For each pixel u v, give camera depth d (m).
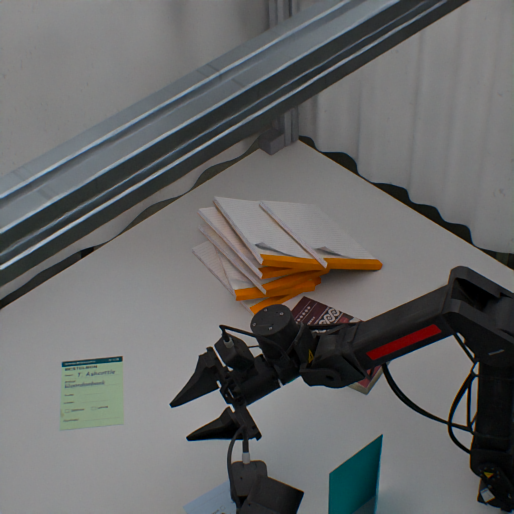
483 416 1.554
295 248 2.000
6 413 1.853
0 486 1.749
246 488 1.394
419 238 2.125
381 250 2.105
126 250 2.127
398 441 1.787
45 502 1.725
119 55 1.950
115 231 2.149
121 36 1.932
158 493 1.731
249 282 2.000
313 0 2.121
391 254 2.096
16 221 0.625
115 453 1.788
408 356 1.915
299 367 1.606
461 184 2.083
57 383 1.896
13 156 1.899
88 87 1.914
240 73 0.736
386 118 2.133
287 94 0.744
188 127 0.688
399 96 2.087
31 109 1.868
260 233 1.999
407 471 1.745
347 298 2.018
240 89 0.707
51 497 1.731
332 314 1.965
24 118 1.868
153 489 1.736
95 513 1.708
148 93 2.043
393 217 2.171
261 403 1.851
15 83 1.816
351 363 1.572
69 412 1.849
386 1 0.777
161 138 0.676
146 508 1.712
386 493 1.718
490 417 1.550
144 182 0.685
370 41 0.786
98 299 2.036
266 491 1.319
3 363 1.932
